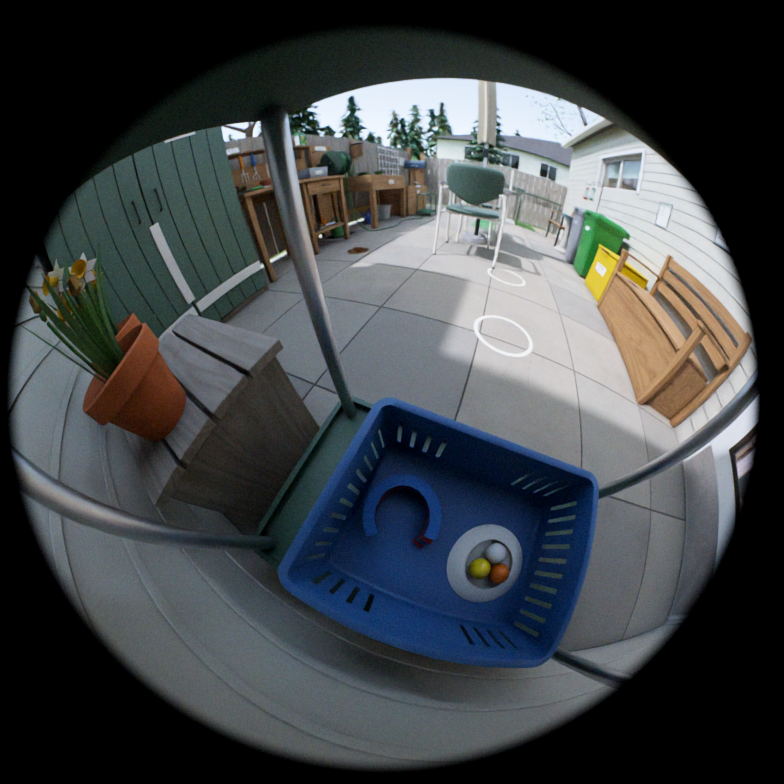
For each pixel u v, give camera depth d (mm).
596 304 1292
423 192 3126
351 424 519
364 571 328
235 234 956
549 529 299
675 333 436
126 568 82
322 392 821
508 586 275
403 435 418
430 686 140
